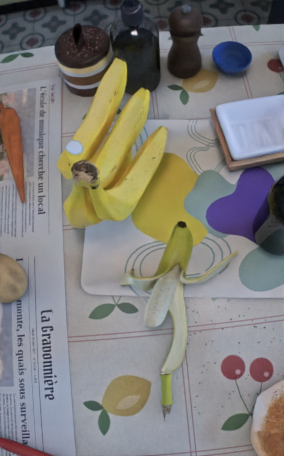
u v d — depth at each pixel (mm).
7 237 520
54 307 483
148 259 495
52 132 574
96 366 456
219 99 578
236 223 504
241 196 517
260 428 392
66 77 563
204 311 471
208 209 513
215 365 448
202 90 586
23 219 528
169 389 425
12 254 511
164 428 426
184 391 440
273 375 439
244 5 1660
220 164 535
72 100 594
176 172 535
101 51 530
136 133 488
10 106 598
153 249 499
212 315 469
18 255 510
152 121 566
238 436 418
